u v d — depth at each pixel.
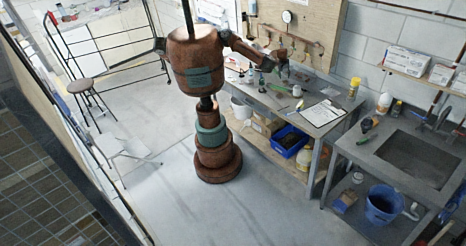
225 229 2.360
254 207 2.495
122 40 4.525
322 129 1.937
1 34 0.975
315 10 1.960
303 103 2.096
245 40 3.005
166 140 3.257
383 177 1.637
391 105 2.000
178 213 2.514
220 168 2.619
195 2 3.384
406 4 1.612
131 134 3.389
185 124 3.447
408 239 1.752
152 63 4.731
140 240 1.077
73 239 1.331
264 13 2.376
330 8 1.860
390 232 2.102
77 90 3.056
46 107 0.901
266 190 2.620
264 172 2.783
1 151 0.938
